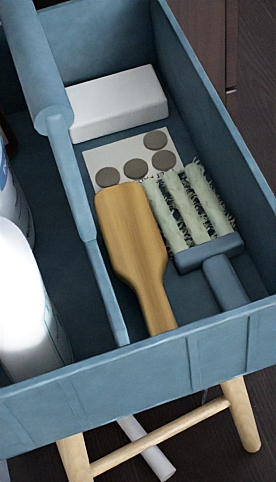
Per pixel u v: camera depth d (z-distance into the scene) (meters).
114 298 0.439
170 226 0.606
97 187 0.659
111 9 0.664
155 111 0.687
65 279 0.606
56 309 0.590
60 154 0.402
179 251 0.591
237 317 0.446
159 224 0.617
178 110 0.699
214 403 0.823
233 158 0.548
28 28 0.417
